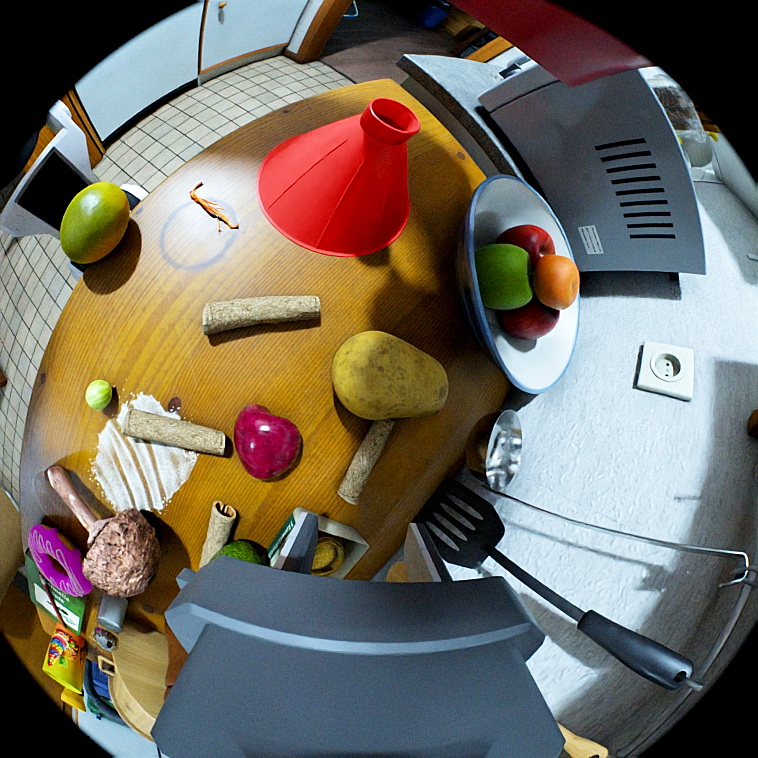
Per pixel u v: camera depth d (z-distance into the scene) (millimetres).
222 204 139
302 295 192
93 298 104
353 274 206
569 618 128
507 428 266
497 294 210
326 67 547
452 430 302
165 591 172
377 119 84
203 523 188
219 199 136
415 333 248
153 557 126
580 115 84
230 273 161
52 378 92
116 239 88
